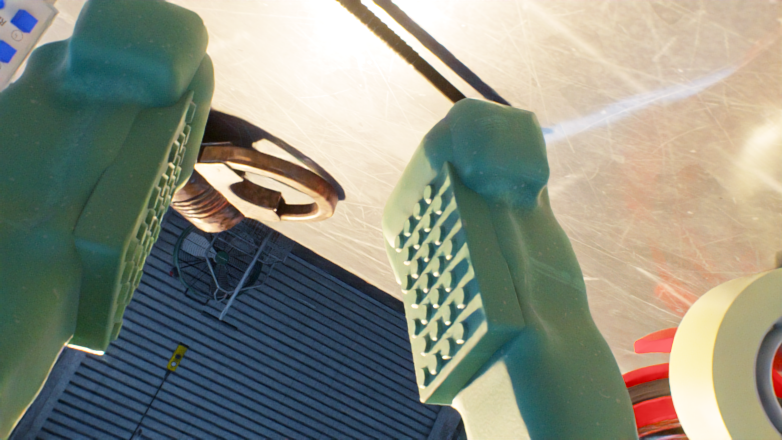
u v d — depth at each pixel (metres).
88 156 0.080
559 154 0.181
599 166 0.177
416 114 0.198
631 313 0.277
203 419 5.756
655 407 0.268
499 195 0.103
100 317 0.082
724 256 0.191
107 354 5.520
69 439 5.380
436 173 0.107
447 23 0.149
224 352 5.847
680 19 0.117
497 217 0.100
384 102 0.201
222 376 5.826
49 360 0.077
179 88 0.090
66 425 5.371
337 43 0.181
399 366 6.421
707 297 0.179
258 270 5.594
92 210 0.076
